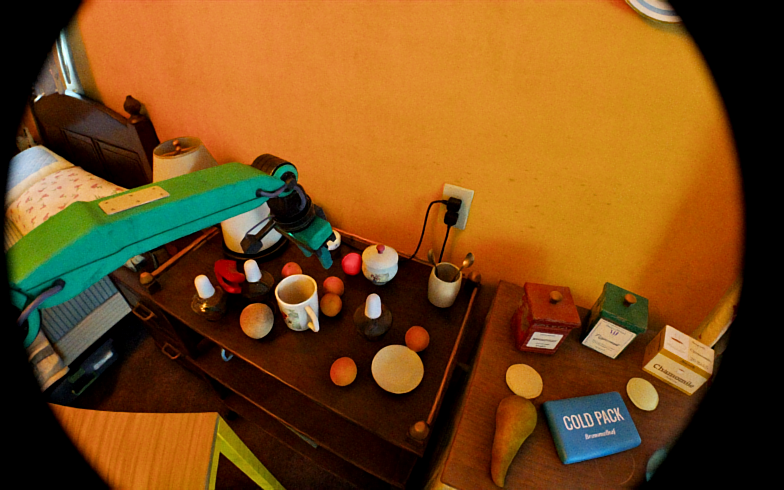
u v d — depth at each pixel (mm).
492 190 699
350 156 821
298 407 847
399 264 849
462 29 548
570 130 560
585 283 719
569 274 726
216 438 502
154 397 1265
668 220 557
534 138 599
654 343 555
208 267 823
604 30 450
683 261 581
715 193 487
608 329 546
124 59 1015
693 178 497
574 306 539
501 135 624
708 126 441
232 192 371
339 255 870
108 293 1222
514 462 442
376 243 874
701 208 514
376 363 618
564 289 570
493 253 791
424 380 607
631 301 524
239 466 644
